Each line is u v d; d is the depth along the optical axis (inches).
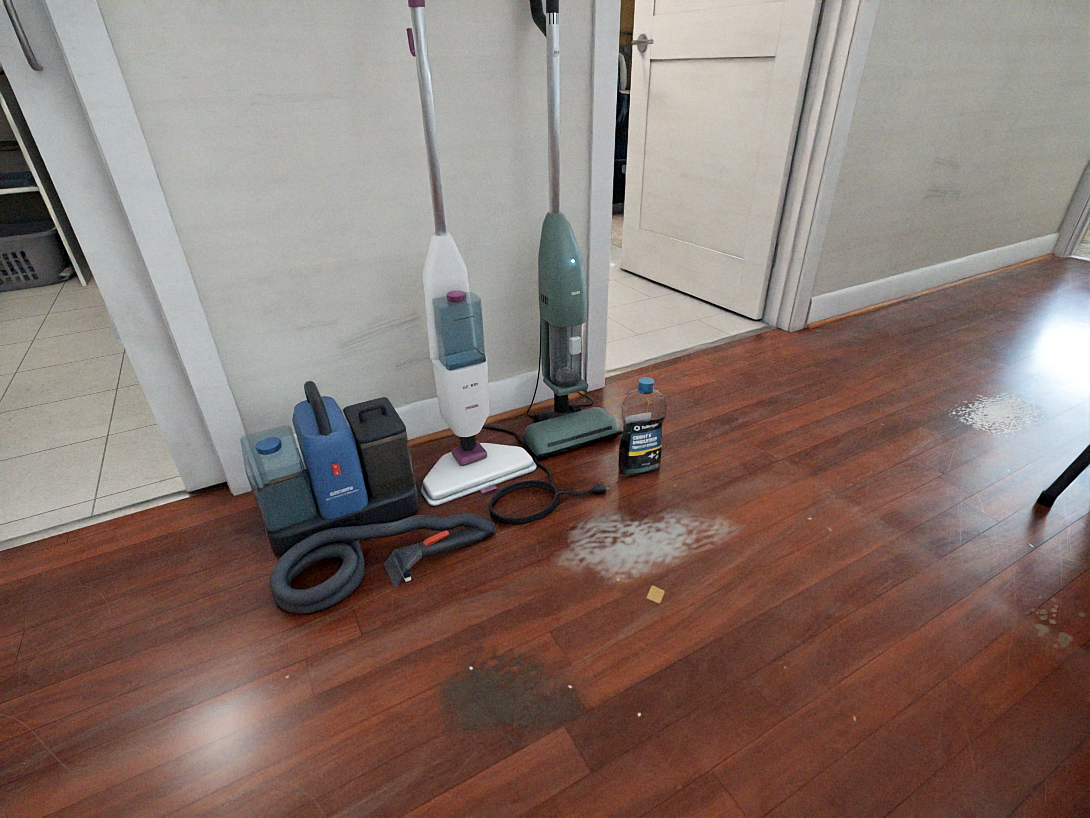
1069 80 94.68
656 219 103.29
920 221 92.13
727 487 56.07
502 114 52.85
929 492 54.90
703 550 48.90
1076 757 33.98
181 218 44.58
